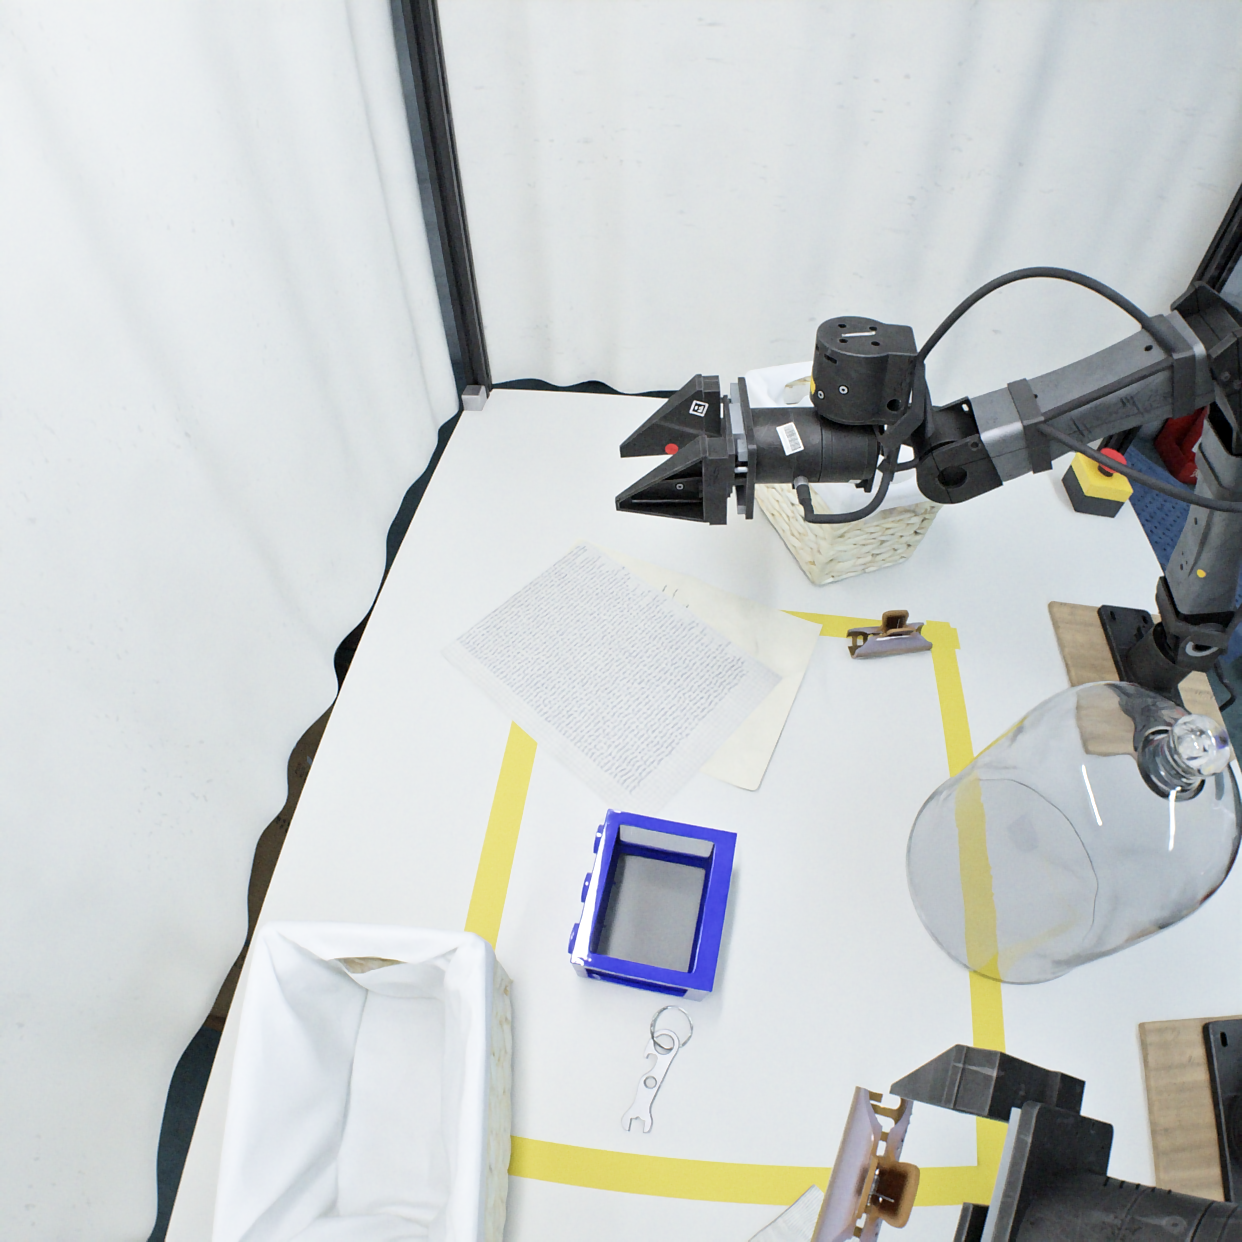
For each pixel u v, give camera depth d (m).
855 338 0.434
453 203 0.713
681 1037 0.472
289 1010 0.373
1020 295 0.742
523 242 0.805
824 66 0.576
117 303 0.320
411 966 0.418
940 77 0.556
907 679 0.664
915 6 0.508
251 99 0.406
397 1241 0.327
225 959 0.483
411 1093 0.431
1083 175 0.605
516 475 0.849
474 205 0.755
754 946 0.513
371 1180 0.392
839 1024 0.473
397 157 0.638
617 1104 0.442
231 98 0.377
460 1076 0.357
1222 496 0.422
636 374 0.931
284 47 0.423
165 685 0.415
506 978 0.474
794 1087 0.446
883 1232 0.377
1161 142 0.553
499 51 0.610
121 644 0.371
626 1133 0.429
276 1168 0.322
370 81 0.556
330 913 0.526
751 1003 0.486
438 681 0.667
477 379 0.932
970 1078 0.210
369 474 0.726
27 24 0.220
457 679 0.668
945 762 0.607
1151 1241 0.132
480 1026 0.355
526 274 0.843
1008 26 0.504
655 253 0.786
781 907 0.532
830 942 0.513
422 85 0.601
